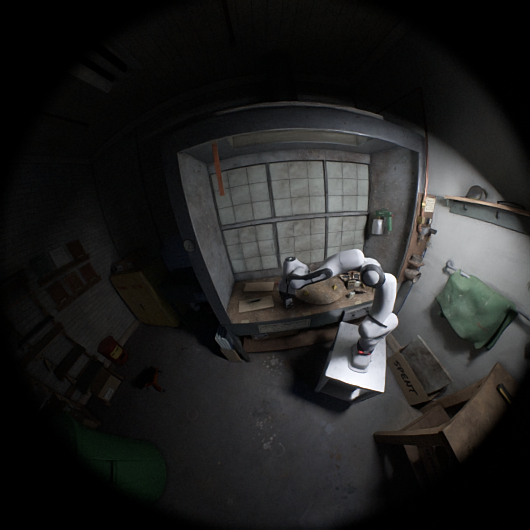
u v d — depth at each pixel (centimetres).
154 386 87.9
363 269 48.9
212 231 100.2
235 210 112.4
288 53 42.6
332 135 71.2
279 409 79.2
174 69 37.3
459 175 29.4
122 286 131.7
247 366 122.9
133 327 161.8
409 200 64.4
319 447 44.2
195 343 151.6
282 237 125.9
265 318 94.1
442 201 47.4
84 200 86.7
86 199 89.7
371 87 53.6
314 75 67.5
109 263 138.6
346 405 70.3
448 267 47.3
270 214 115.6
